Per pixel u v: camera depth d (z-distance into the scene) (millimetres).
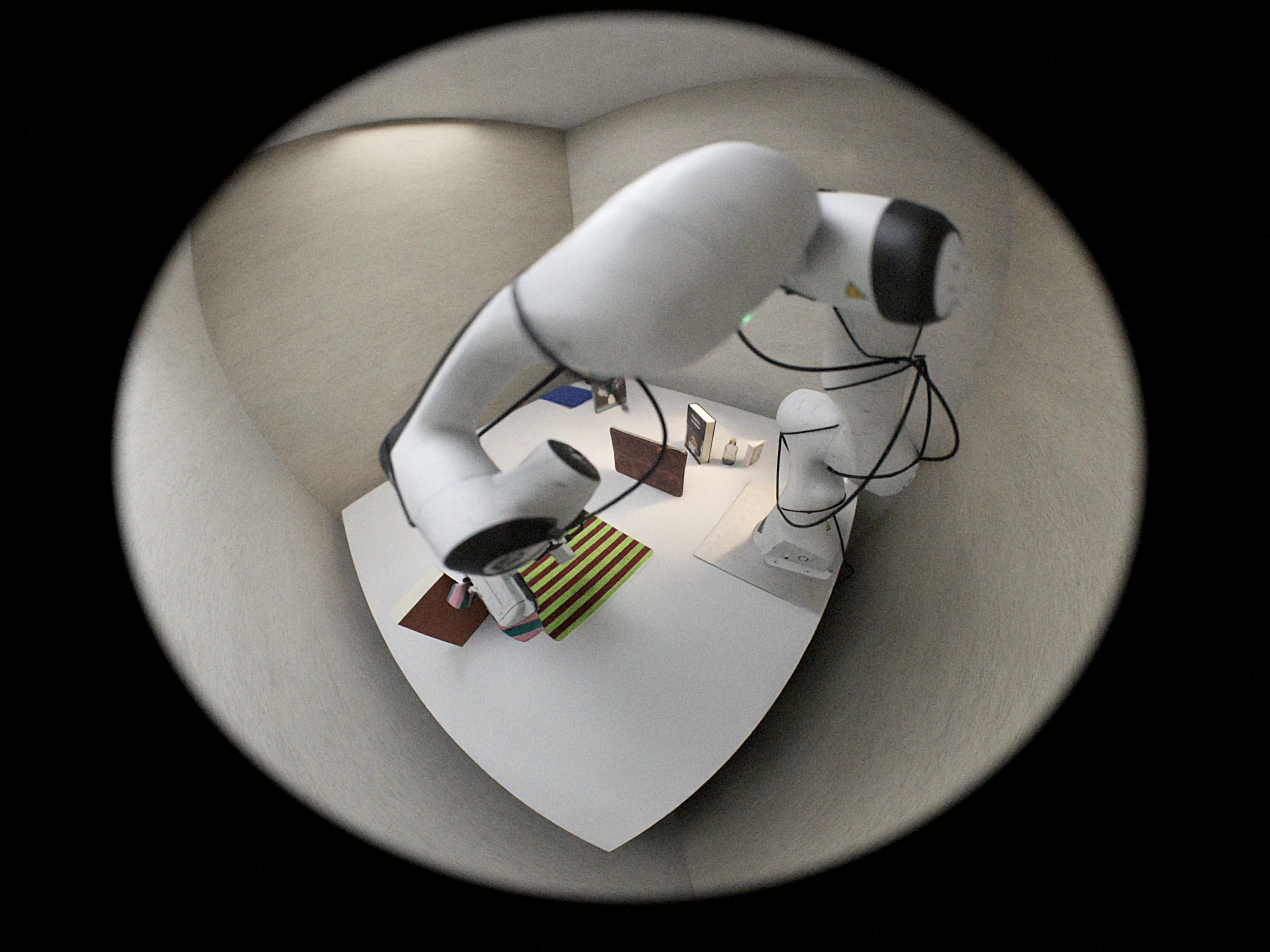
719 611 478
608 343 120
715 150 70
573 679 379
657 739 280
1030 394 223
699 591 519
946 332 493
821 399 375
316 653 237
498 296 144
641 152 619
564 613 489
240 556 200
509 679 370
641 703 340
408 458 192
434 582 351
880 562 784
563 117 485
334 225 359
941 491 576
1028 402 231
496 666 390
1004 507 268
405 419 200
